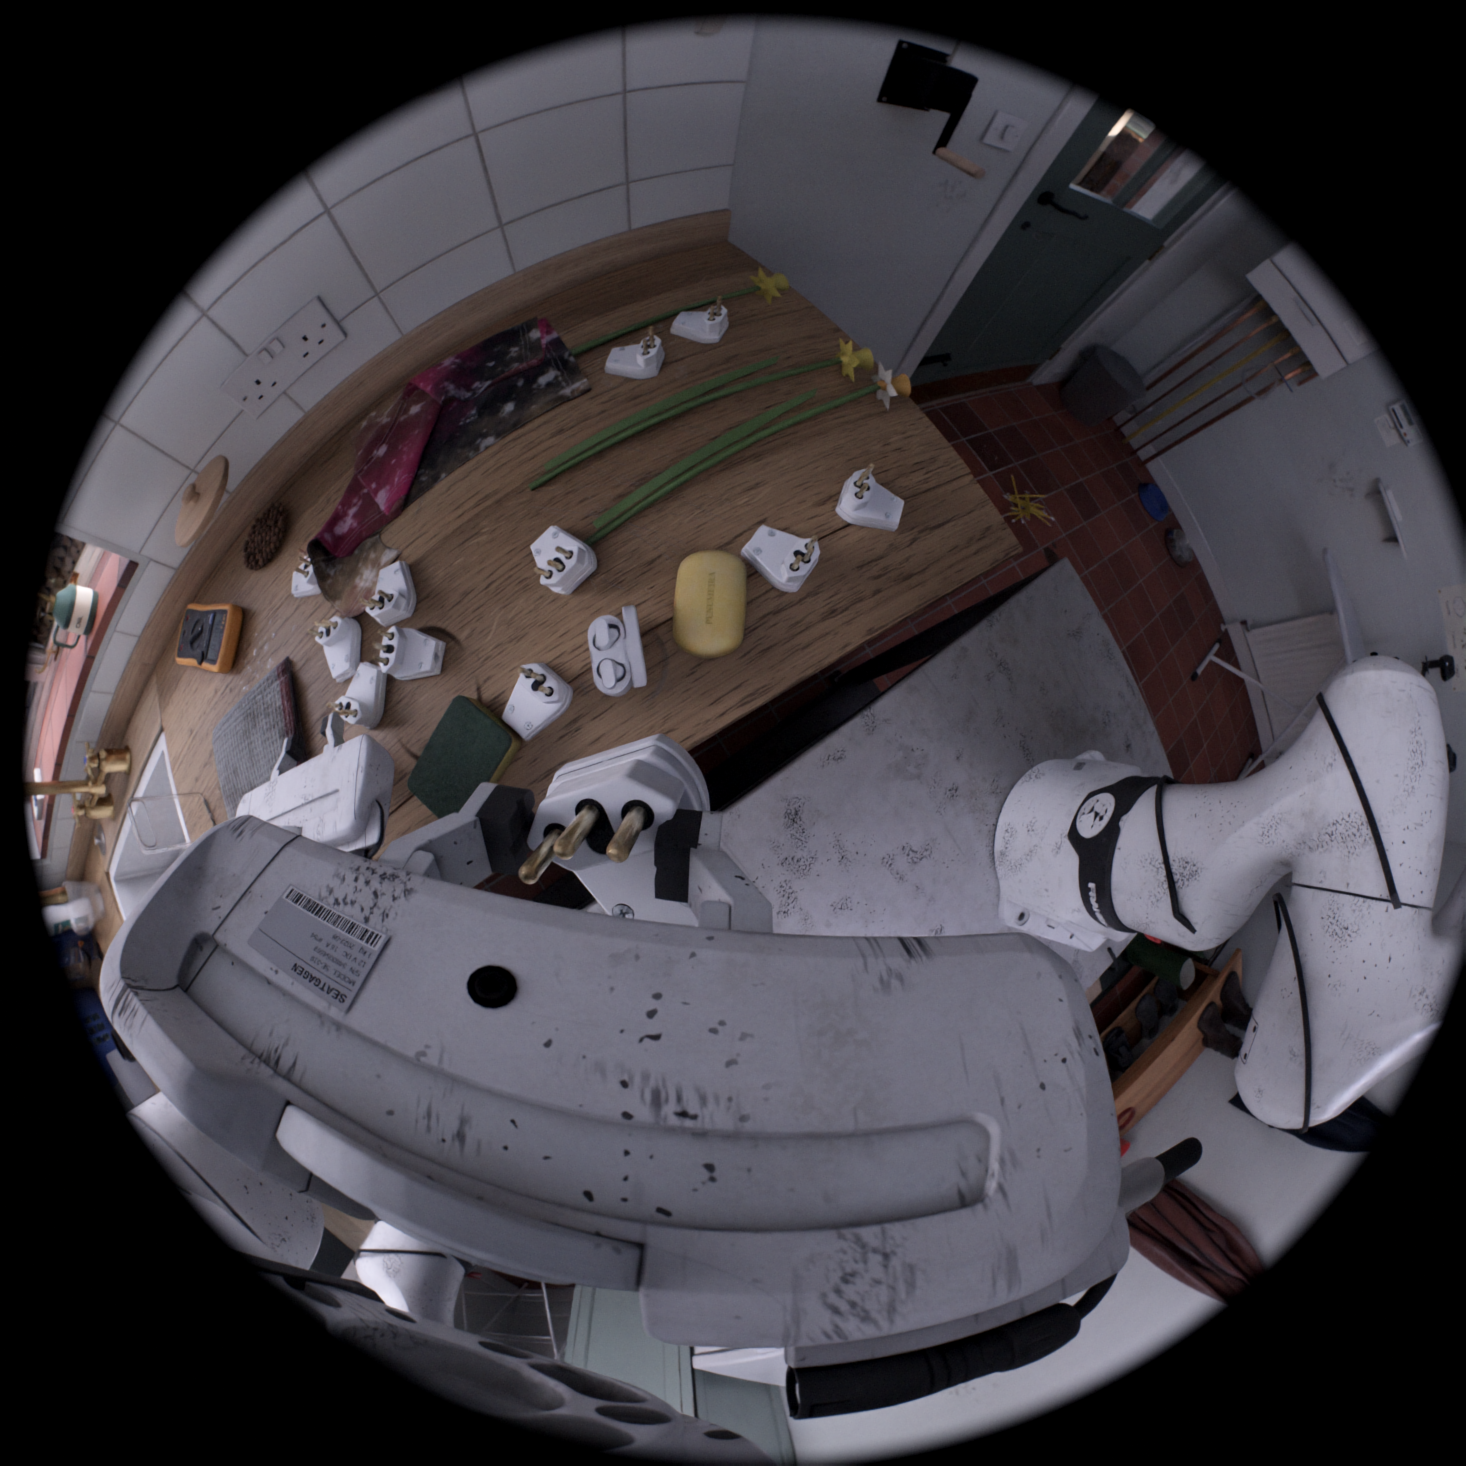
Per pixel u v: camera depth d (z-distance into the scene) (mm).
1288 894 1251
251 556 333
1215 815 201
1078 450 1509
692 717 417
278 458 315
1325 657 1006
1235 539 1307
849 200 398
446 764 361
